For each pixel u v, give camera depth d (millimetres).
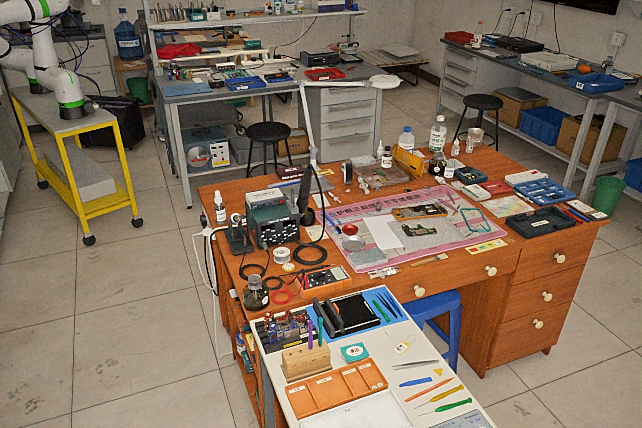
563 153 3680
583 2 3614
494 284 1911
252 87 3051
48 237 3039
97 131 4060
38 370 2166
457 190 2019
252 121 4698
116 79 4941
